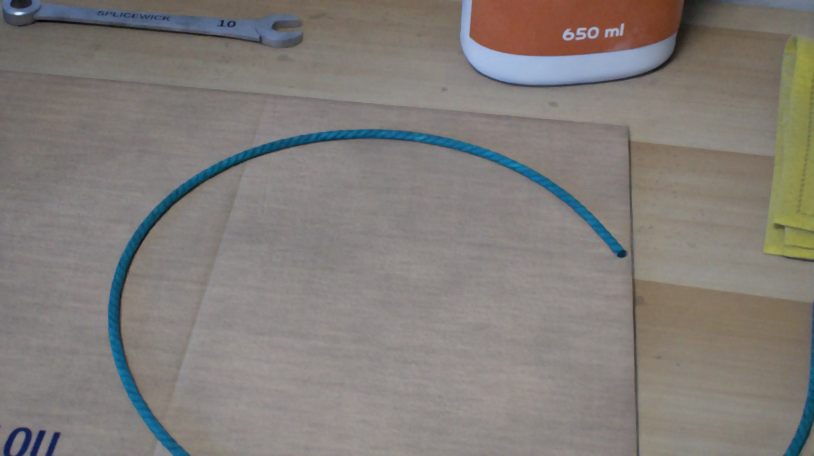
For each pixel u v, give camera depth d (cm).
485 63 63.9
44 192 57.6
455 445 47.1
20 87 63.5
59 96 62.9
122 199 57.2
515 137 60.5
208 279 53.5
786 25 68.3
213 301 52.5
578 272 53.8
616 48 63.1
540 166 58.9
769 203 57.6
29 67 65.5
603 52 63.1
